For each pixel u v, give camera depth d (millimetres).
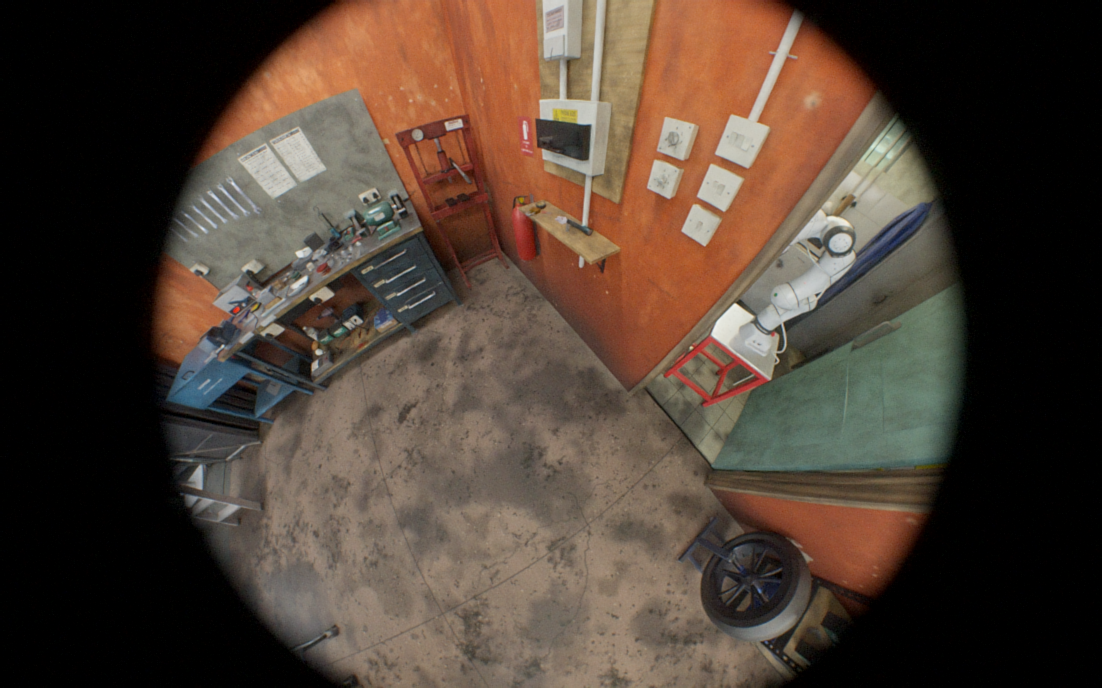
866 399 469
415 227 1131
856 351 632
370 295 1769
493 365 1615
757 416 1121
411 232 1133
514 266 2207
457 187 1599
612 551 974
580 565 938
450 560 927
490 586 864
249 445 1095
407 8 495
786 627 324
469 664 600
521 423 1392
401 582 819
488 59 649
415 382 1536
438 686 504
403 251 1223
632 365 1247
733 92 243
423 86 880
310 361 1571
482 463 1251
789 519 594
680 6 185
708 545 844
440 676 540
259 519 822
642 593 830
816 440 592
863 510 308
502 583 877
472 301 1960
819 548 472
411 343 1726
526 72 573
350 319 1525
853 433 451
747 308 1917
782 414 908
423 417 1395
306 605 607
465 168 1323
